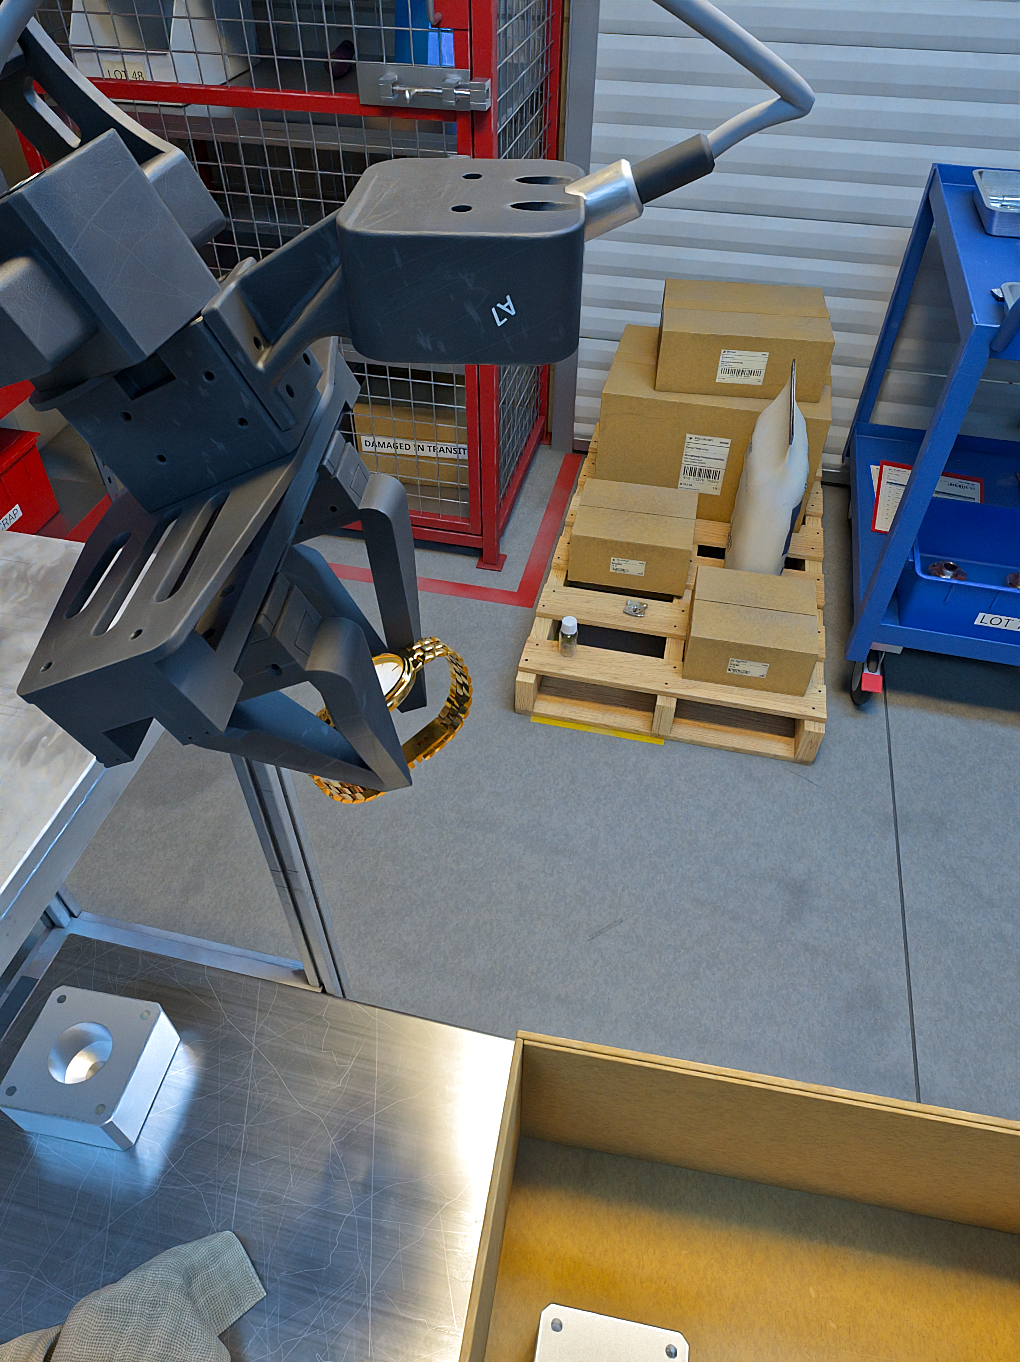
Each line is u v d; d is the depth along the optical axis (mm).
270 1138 467
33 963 1328
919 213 1864
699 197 2078
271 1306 416
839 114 1903
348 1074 489
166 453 208
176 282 182
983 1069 1369
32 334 165
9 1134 468
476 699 1909
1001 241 1617
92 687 176
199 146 2271
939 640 1701
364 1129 470
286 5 2054
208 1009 515
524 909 1559
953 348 2175
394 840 1659
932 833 1671
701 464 2058
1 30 147
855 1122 368
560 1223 436
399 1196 448
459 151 1574
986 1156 369
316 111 1584
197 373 193
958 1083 1354
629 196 172
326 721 276
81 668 175
